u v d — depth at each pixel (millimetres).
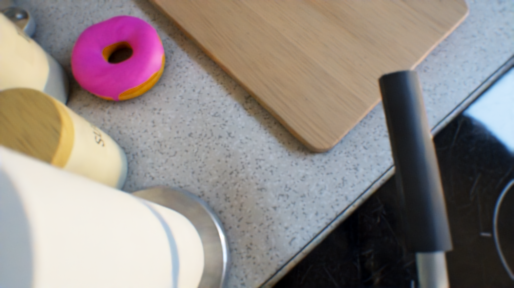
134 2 404
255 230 313
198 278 281
